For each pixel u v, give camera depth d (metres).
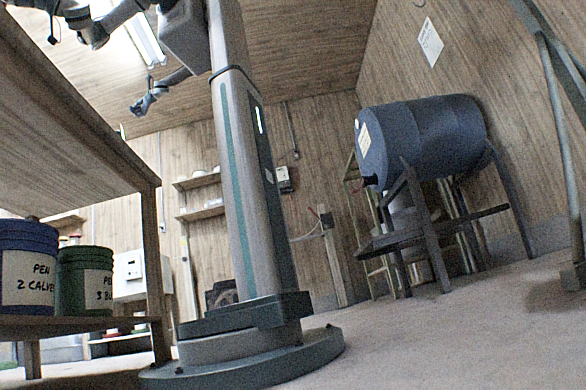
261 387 0.482
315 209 3.274
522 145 1.326
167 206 3.271
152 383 0.511
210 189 3.335
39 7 0.586
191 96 3.167
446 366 0.340
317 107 3.668
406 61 2.326
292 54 2.981
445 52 1.786
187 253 2.904
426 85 2.120
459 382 0.277
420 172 1.567
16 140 0.836
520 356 0.274
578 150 1.002
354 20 2.720
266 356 0.540
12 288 0.561
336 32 2.824
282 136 3.540
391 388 0.330
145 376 0.543
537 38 0.602
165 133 3.554
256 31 2.601
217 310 0.665
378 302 2.103
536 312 0.407
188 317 2.917
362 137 1.741
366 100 3.458
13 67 0.559
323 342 0.584
